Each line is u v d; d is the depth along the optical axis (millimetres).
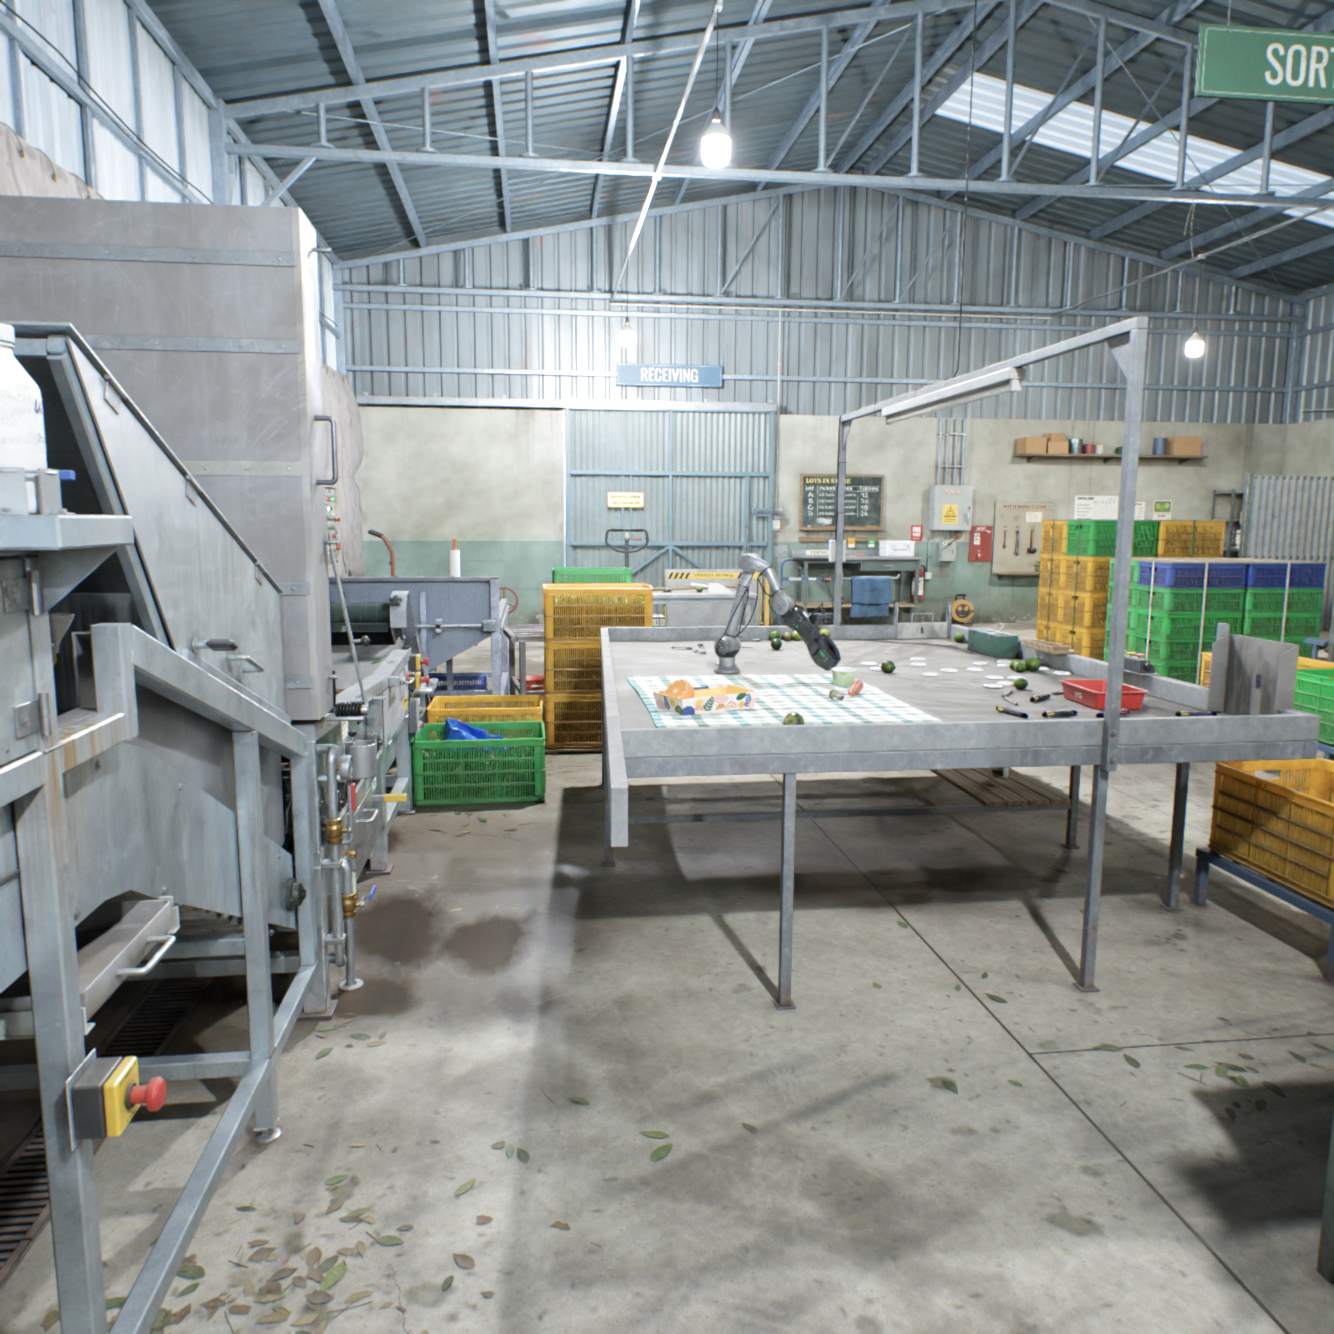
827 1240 1868
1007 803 4065
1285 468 13396
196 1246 1844
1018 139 10420
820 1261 1815
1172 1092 2359
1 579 1089
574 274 12097
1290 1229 1903
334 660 4631
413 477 12042
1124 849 4108
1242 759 2824
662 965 3017
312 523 2511
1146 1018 2710
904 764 2697
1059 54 8950
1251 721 2811
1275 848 3159
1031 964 3037
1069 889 3658
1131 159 10611
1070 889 3658
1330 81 3695
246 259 2411
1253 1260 1823
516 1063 2470
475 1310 1698
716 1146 2146
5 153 4158
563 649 5632
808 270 12418
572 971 2974
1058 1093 2352
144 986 2865
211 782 2007
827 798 4840
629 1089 2359
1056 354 2984
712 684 3725
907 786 5066
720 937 3221
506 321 12071
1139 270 12971
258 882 2072
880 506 12801
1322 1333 1659
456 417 12007
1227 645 3212
